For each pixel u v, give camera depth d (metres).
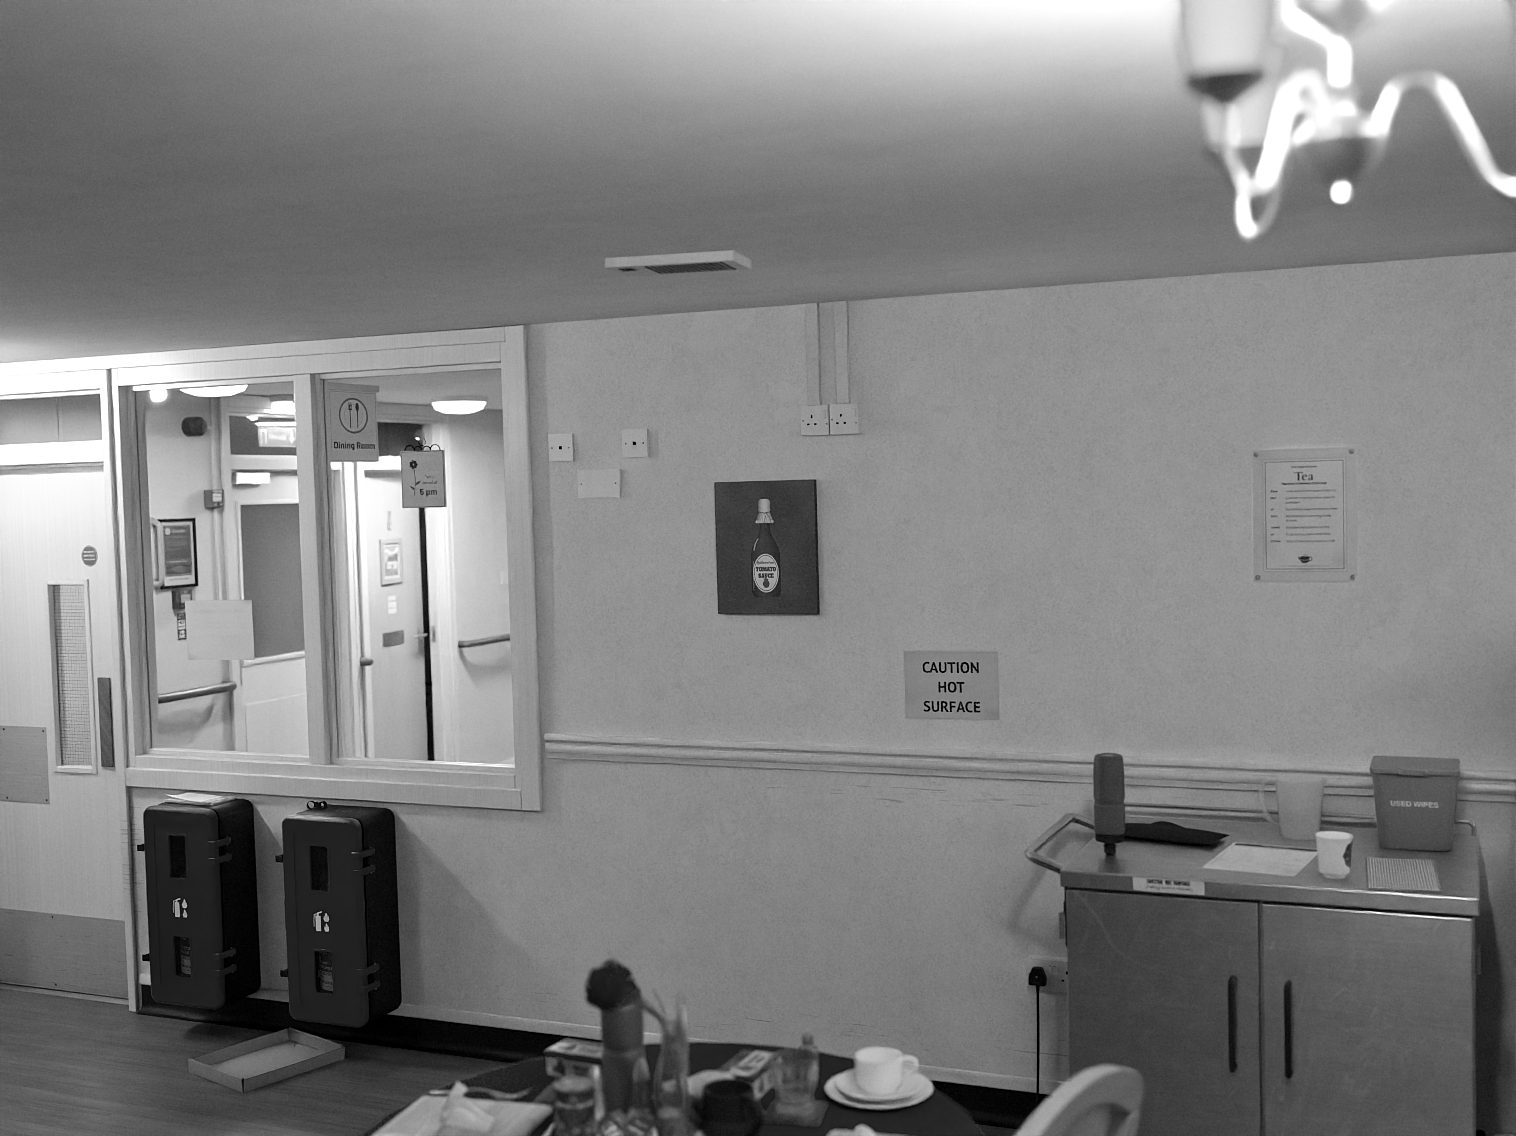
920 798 4.773
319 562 5.593
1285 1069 3.650
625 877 5.170
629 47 1.972
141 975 5.968
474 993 5.417
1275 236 3.703
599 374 5.107
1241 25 1.210
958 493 4.678
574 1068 3.026
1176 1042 3.782
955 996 4.765
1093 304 4.499
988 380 4.625
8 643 6.248
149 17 1.796
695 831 5.065
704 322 4.958
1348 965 3.625
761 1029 5.014
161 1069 5.363
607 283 4.220
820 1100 2.901
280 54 1.960
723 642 4.992
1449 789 3.914
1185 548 4.438
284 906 5.438
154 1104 5.053
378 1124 2.846
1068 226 3.472
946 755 4.710
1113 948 3.827
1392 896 3.581
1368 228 3.619
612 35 1.918
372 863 5.355
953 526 4.689
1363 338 4.233
